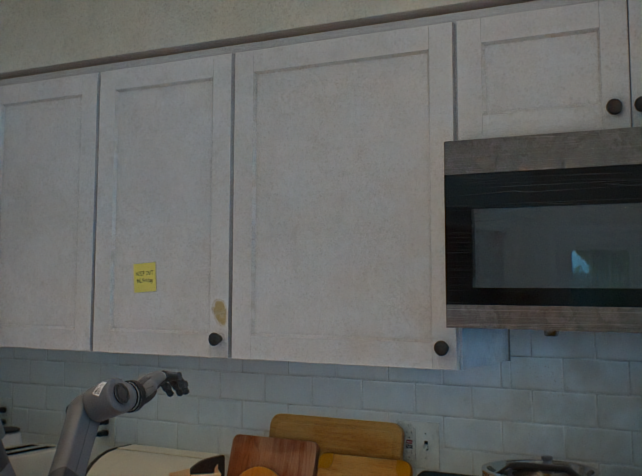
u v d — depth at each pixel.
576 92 2.074
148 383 2.071
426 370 2.515
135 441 2.977
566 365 2.333
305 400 2.689
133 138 2.696
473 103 2.184
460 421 2.454
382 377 2.577
